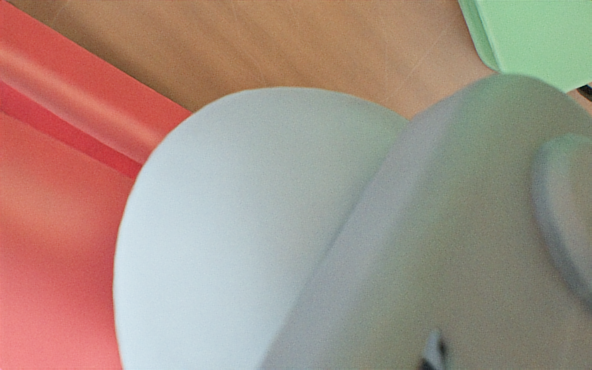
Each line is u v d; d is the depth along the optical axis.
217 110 0.066
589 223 0.052
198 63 0.100
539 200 0.052
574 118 0.060
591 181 0.054
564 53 0.090
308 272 0.056
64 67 0.084
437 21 0.100
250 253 0.056
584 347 0.050
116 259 0.059
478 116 0.052
